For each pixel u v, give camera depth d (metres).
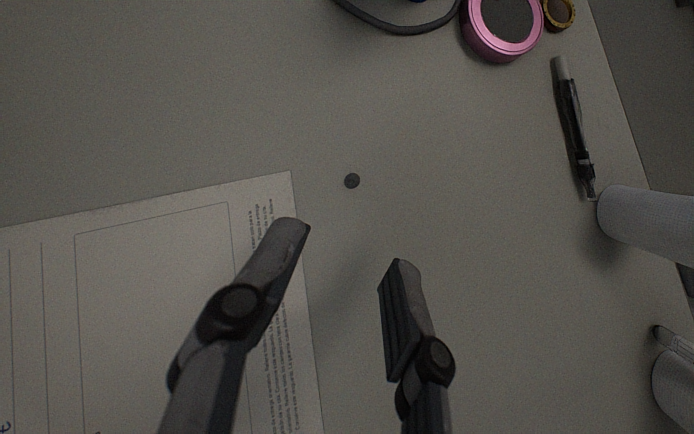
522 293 0.182
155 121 0.139
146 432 0.121
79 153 0.128
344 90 0.168
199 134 0.143
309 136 0.158
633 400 0.195
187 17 0.149
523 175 0.196
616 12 1.326
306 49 0.165
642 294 0.211
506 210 0.188
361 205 0.161
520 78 0.207
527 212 0.192
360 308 0.153
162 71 0.142
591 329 0.193
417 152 0.176
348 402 0.145
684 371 0.190
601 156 0.219
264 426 0.133
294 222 0.091
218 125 0.146
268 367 0.137
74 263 0.122
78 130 0.130
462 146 0.185
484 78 0.198
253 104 0.152
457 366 0.164
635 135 1.246
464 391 0.163
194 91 0.145
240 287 0.060
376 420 0.148
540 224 0.194
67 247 0.122
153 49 0.143
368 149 0.167
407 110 0.178
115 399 0.120
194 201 0.138
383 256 0.161
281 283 0.068
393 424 0.150
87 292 0.122
